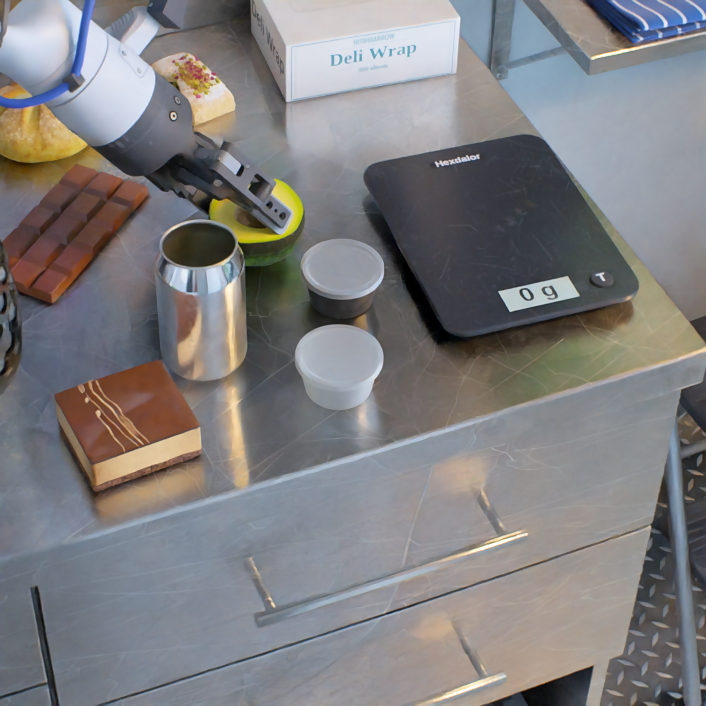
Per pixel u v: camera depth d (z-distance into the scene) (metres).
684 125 2.078
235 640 1.429
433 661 1.569
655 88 2.018
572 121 2.000
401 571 1.391
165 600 1.358
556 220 1.465
